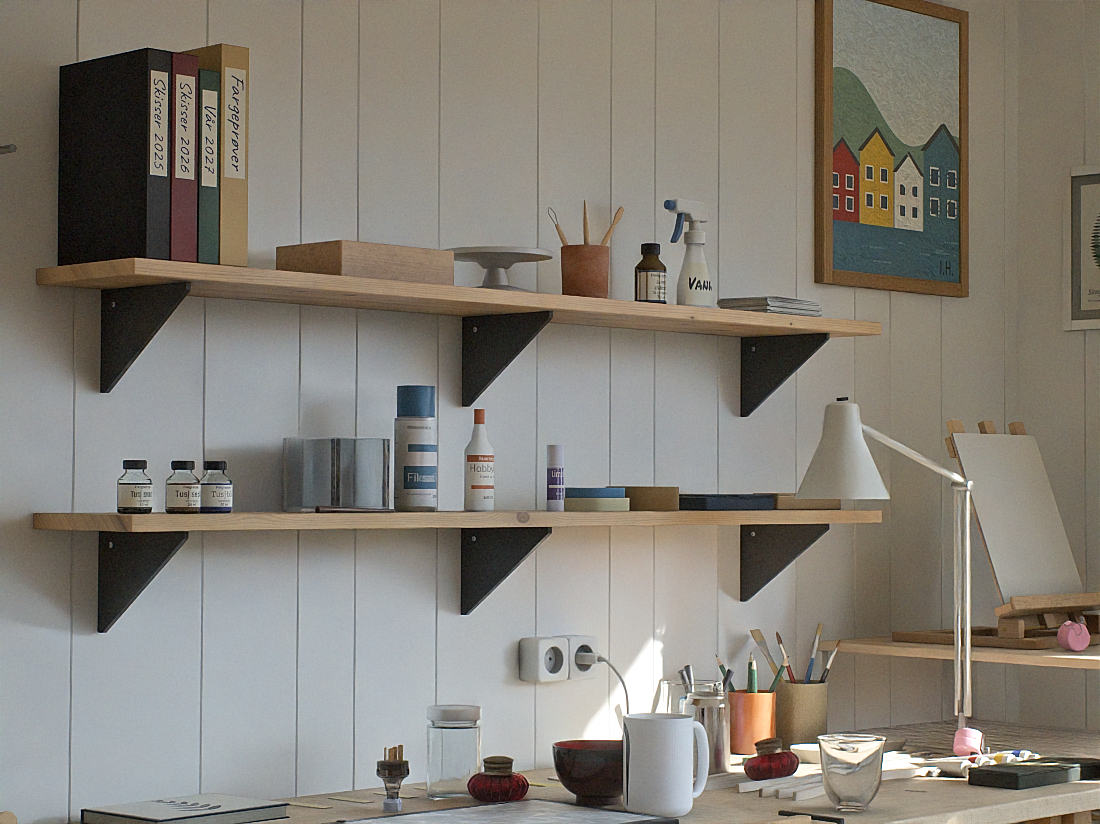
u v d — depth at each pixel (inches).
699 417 148.54
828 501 148.73
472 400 133.38
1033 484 156.68
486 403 135.44
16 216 113.59
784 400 154.55
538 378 138.47
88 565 116.08
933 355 166.37
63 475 115.16
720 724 131.13
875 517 147.65
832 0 157.60
